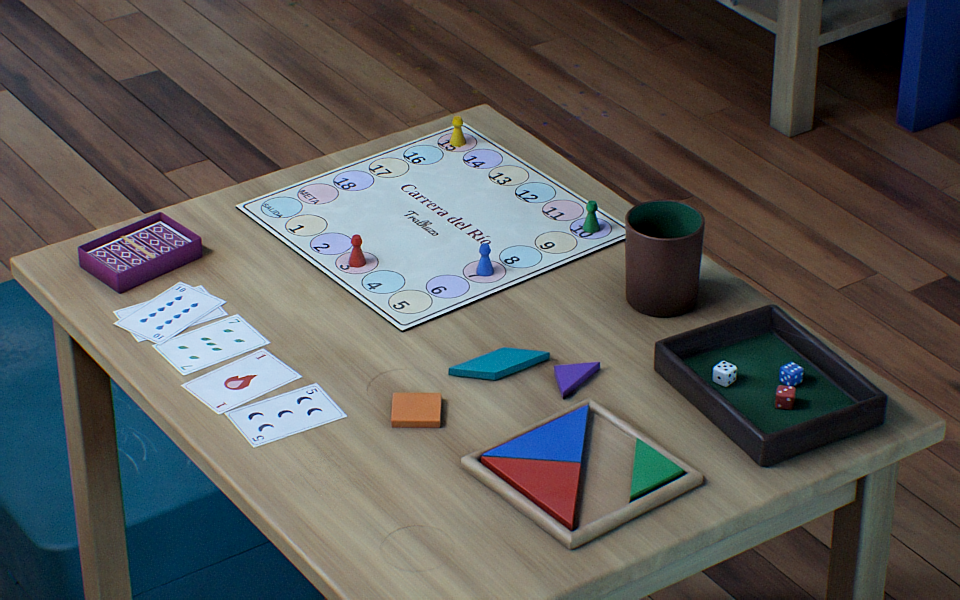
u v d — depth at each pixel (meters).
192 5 4.317
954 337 3.406
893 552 3.003
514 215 2.357
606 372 2.135
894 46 4.166
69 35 4.218
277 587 2.842
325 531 1.947
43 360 2.936
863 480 2.092
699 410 2.082
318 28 4.236
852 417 2.039
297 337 2.184
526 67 4.107
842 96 4.013
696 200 3.730
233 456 2.033
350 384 2.121
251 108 3.989
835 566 2.168
